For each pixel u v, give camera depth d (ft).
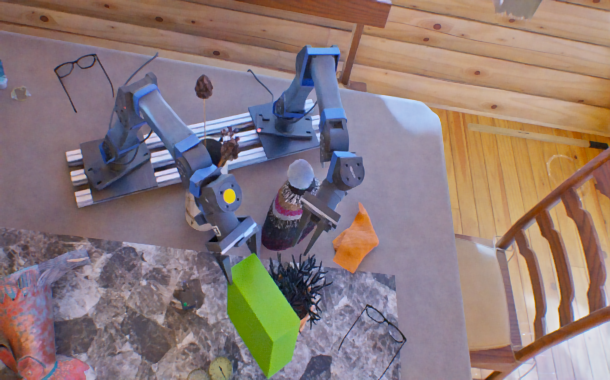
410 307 5.903
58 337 5.100
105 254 5.540
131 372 5.081
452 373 5.648
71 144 6.031
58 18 9.403
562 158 10.797
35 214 5.596
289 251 5.936
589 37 9.491
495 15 9.180
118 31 9.565
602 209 10.400
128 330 5.246
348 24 9.368
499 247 7.572
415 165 6.777
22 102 6.154
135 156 5.534
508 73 10.099
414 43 9.731
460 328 5.870
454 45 9.661
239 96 6.754
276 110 6.293
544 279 9.453
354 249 6.000
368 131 6.882
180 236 5.781
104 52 6.645
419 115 7.153
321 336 5.571
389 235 6.258
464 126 10.701
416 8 9.173
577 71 10.084
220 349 5.326
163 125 4.374
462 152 10.393
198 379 5.047
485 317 6.953
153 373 5.112
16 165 5.799
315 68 5.043
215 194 4.079
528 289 9.305
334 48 5.124
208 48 9.795
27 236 5.475
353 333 5.649
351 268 5.943
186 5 9.193
